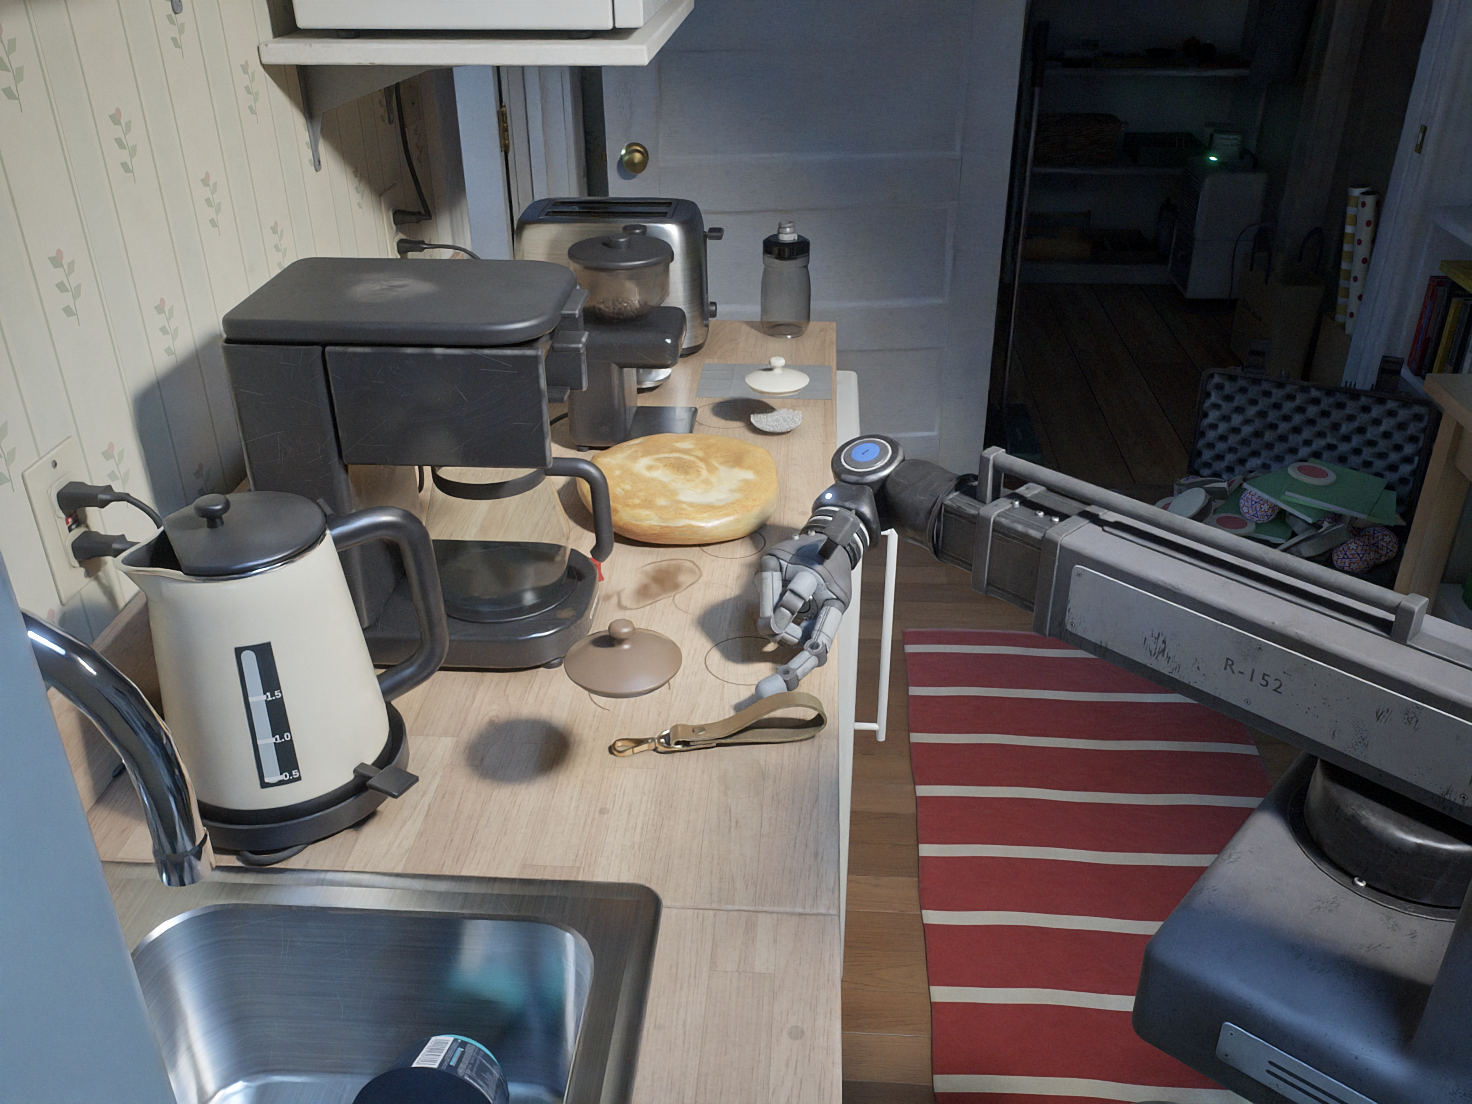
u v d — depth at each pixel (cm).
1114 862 220.5
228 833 91.8
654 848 93.3
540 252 175.4
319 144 148.4
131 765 57.8
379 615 114.2
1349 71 417.7
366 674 95.2
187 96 117.7
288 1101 92.5
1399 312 308.5
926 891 214.7
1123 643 100.4
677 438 146.8
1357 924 86.5
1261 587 94.2
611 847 93.4
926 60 282.1
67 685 55.8
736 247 298.3
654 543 133.9
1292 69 435.6
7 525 93.1
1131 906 211.4
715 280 301.6
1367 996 81.2
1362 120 413.8
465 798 98.3
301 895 89.1
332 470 104.1
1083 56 476.8
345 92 143.4
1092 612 101.5
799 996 81.2
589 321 150.2
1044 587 104.1
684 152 287.0
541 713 107.9
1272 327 407.4
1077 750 247.6
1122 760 244.8
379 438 102.3
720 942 85.2
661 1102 74.5
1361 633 89.1
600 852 92.9
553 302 101.9
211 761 90.3
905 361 315.6
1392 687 85.7
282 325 98.4
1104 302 488.2
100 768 98.8
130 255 108.6
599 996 81.1
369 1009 91.4
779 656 115.1
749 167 288.8
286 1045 93.4
